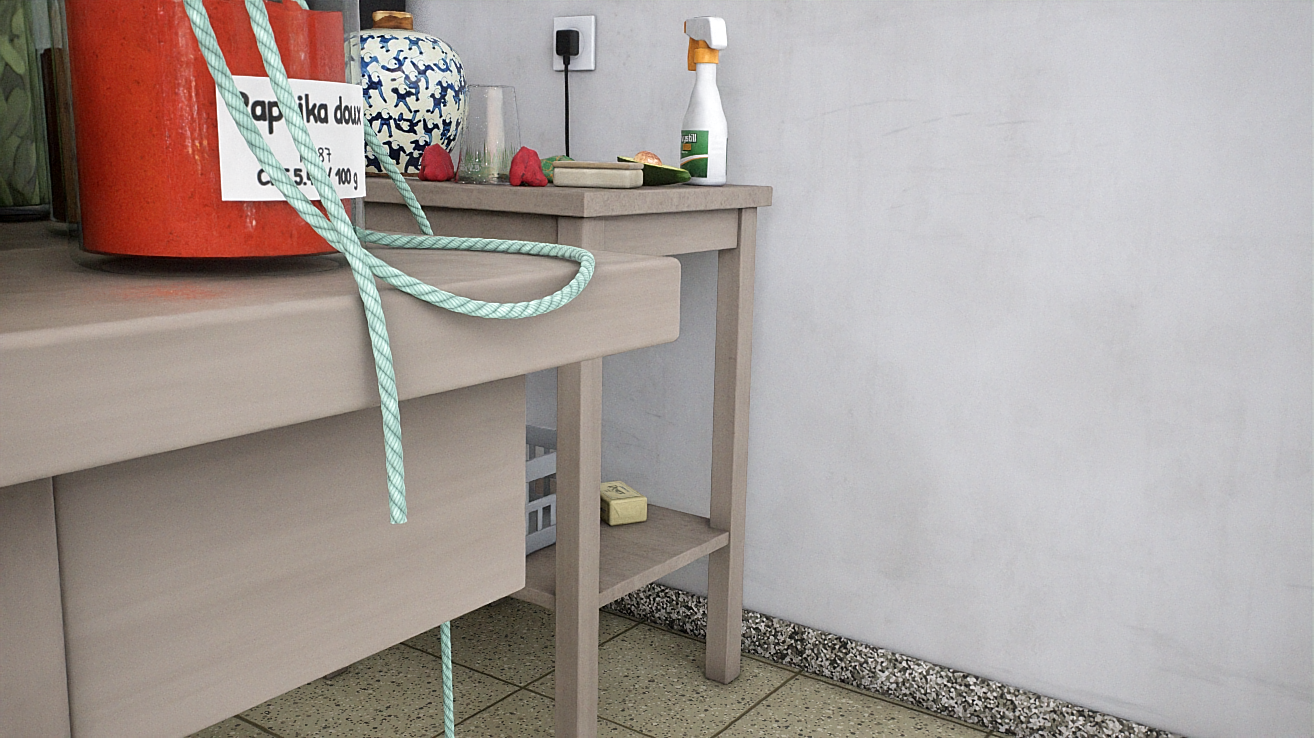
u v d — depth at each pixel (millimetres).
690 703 1688
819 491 1749
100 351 222
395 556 342
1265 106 1339
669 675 1774
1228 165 1369
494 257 364
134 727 281
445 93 1575
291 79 290
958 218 1564
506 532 382
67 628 264
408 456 341
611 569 1541
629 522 1723
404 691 1706
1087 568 1532
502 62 1989
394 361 282
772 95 1699
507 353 314
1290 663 1409
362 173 320
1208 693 1468
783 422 1768
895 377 1650
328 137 301
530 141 1979
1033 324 1526
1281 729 1426
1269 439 1386
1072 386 1509
